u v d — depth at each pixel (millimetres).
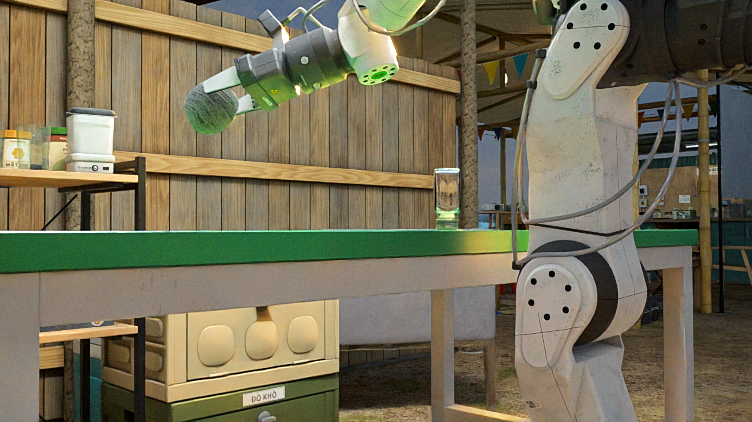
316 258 824
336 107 3706
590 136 959
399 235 923
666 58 925
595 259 953
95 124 1709
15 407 601
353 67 1141
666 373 1607
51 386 2680
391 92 3994
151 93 2987
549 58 976
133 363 1877
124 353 1918
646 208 15514
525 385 1003
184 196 3084
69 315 635
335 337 2114
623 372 3684
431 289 981
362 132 3832
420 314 2762
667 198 15198
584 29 942
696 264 6465
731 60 897
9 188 2592
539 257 976
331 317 2108
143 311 684
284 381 1984
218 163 3164
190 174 3086
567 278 939
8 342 598
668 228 9688
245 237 756
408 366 3882
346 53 1116
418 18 6983
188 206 3097
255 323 1921
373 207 3878
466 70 4348
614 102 1076
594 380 975
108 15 2826
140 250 672
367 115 3860
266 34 3404
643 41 924
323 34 1115
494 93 8003
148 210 2967
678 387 1589
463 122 4354
